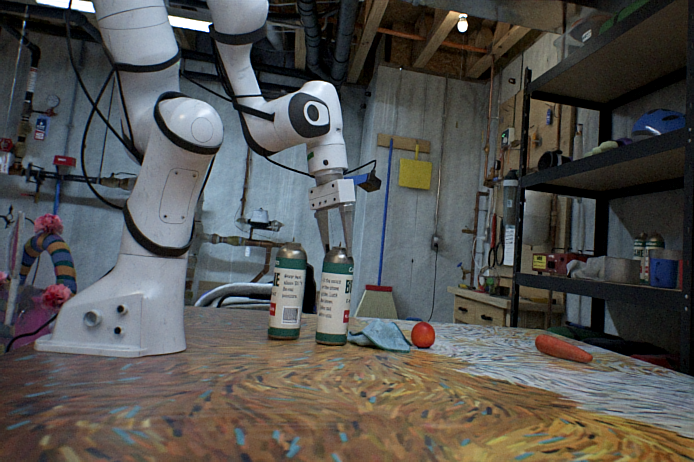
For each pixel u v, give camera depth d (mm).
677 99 2284
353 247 4943
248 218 4897
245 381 792
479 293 3416
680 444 694
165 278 933
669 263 1675
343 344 1175
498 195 4087
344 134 5190
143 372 785
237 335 1172
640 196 2461
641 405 891
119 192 4651
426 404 765
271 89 4929
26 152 4503
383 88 4558
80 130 4621
